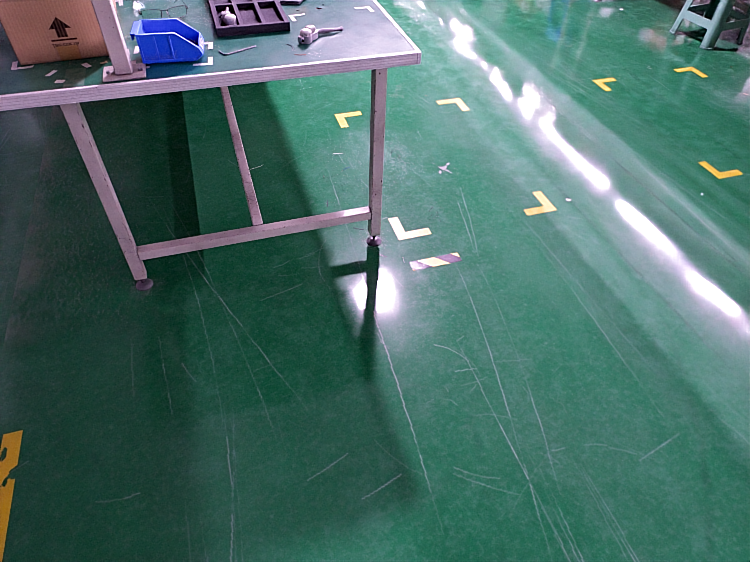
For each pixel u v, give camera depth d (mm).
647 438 1553
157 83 1321
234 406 1592
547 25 3757
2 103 1249
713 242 2169
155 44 1343
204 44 1472
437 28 3672
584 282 1991
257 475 1447
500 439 1538
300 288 1934
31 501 1385
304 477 1446
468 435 1545
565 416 1596
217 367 1687
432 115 2835
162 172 2414
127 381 1644
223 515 1372
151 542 1323
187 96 2913
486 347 1768
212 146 2574
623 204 2332
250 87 3005
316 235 2140
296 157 2526
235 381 1653
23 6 1270
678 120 2859
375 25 1598
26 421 1542
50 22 1310
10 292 1887
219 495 1407
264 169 2451
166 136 2626
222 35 1509
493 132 2729
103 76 1313
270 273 1984
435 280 1980
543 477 1463
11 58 1380
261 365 1697
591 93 3054
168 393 1617
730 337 1824
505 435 1548
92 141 1505
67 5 1299
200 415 1568
